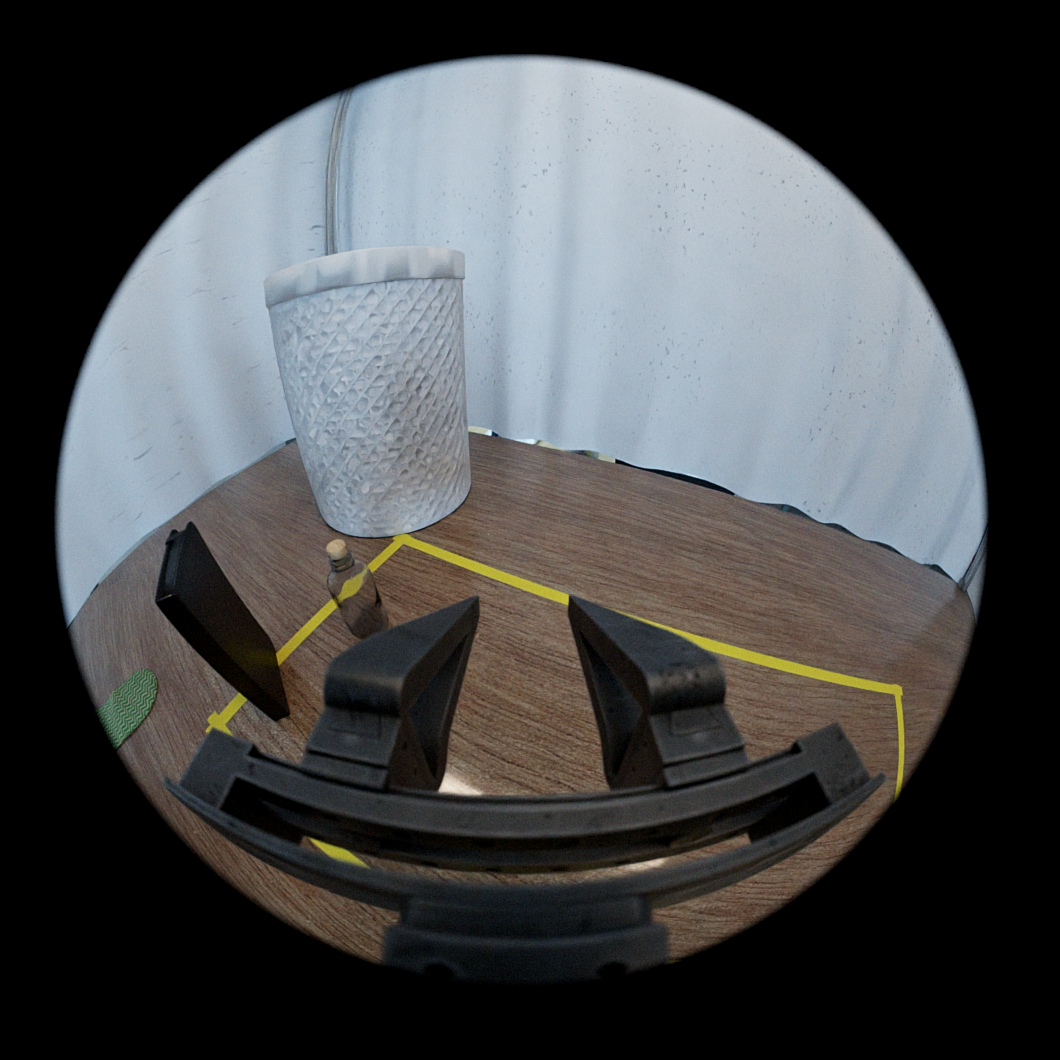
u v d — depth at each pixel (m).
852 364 0.321
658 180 0.301
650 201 0.328
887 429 0.328
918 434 0.283
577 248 0.404
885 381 0.288
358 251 0.215
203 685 0.216
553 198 0.376
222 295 0.383
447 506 0.429
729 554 0.389
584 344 0.490
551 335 0.513
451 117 0.303
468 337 0.572
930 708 0.153
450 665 0.111
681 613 0.319
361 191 0.437
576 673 0.269
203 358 0.398
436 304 0.291
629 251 0.389
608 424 0.561
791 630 0.291
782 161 0.183
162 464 0.380
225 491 0.483
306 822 0.053
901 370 0.267
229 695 0.217
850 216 0.178
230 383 0.472
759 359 0.392
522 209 0.389
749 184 0.246
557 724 0.234
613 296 0.440
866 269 0.223
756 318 0.364
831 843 0.104
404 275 0.248
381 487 0.360
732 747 0.053
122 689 0.166
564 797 0.051
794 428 0.408
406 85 0.243
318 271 0.215
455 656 0.114
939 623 0.246
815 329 0.317
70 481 0.190
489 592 0.340
